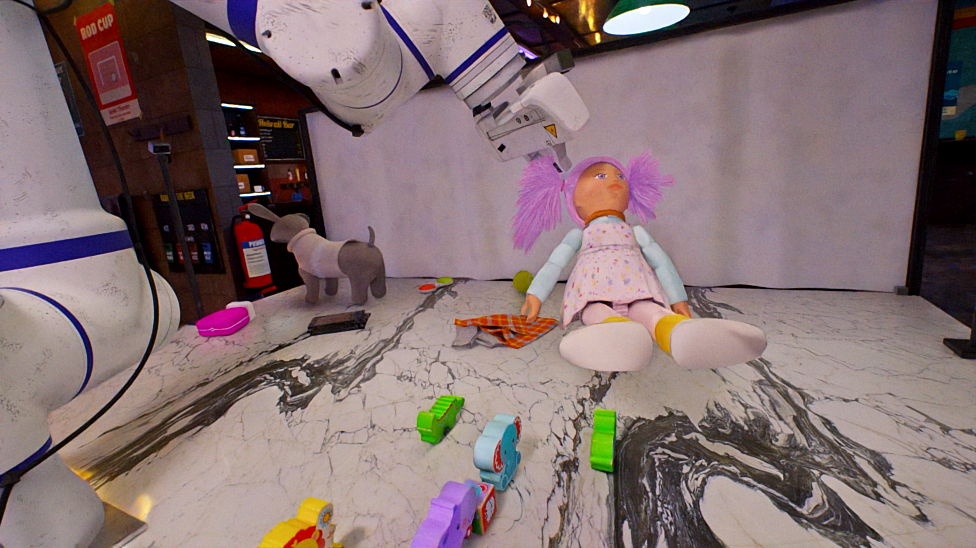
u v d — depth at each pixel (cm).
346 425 66.4
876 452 50.2
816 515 42.5
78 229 52.7
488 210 142.9
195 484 56.0
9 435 41.5
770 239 109.6
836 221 103.5
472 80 51.7
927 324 82.1
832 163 101.3
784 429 55.8
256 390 81.2
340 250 130.3
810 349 76.6
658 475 49.8
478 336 93.8
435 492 50.5
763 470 49.1
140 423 73.0
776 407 60.6
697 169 112.8
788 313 93.8
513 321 101.2
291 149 637.8
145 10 218.4
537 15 411.3
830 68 97.5
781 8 95.9
